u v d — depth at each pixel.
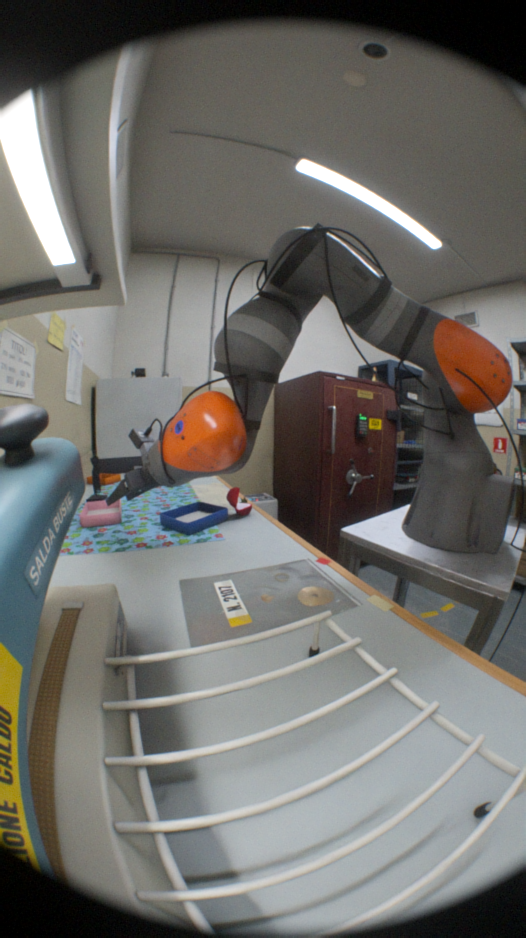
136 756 0.068
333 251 0.339
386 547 0.484
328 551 1.856
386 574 1.963
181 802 0.070
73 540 0.440
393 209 0.984
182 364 1.823
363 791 0.083
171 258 1.564
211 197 1.011
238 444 0.417
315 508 1.736
